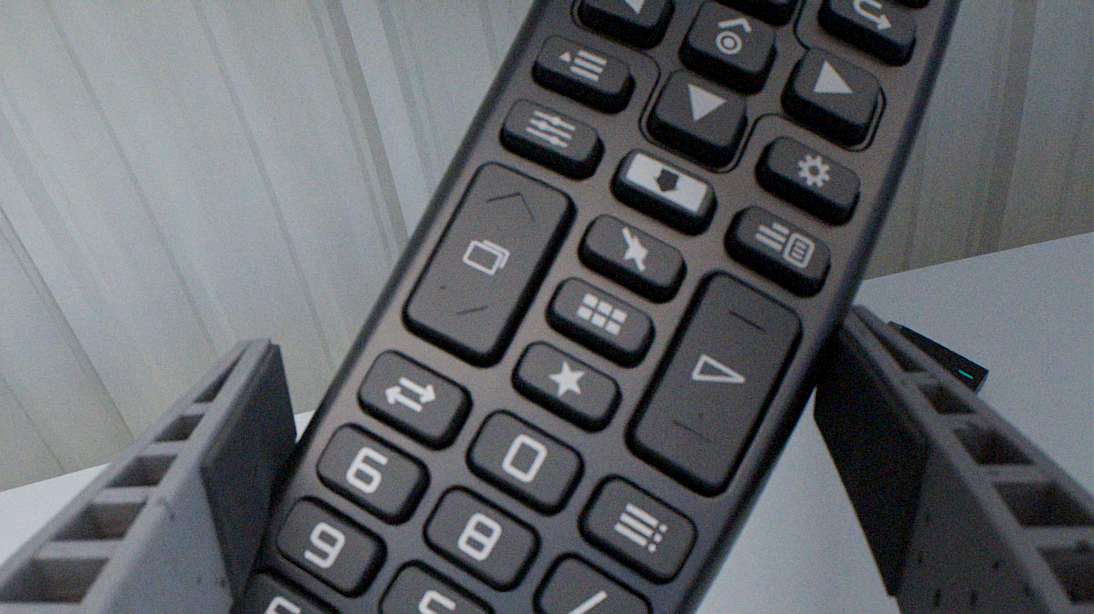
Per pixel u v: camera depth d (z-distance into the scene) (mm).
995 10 355
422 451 91
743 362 74
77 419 716
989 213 453
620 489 79
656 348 80
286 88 496
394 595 89
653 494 80
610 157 82
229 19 465
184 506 80
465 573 89
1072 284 324
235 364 102
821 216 72
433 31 457
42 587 77
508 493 87
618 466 82
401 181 516
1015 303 339
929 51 65
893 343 66
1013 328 333
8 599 74
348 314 618
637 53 80
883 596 307
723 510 77
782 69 73
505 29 447
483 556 85
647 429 79
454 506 87
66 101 515
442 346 91
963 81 398
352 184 541
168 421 91
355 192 545
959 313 355
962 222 473
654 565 77
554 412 85
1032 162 421
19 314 641
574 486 87
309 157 530
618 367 82
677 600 79
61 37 483
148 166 542
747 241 73
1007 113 395
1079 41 346
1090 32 338
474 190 87
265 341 104
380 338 94
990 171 433
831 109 69
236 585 90
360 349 95
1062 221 443
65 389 693
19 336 656
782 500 355
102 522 82
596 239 81
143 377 668
